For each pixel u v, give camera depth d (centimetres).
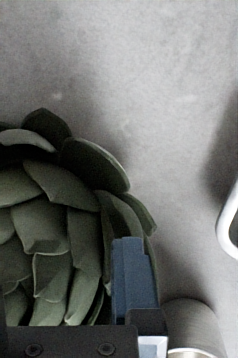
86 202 20.2
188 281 29.5
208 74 25.3
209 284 29.4
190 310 28.3
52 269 17.9
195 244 28.6
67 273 18.5
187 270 29.3
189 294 29.8
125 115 26.5
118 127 26.7
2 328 10.8
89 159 24.2
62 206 19.9
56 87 26.3
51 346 11.9
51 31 25.4
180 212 28.1
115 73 25.8
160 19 24.6
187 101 25.9
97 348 11.8
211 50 24.9
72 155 24.4
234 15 24.2
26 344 11.9
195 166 27.0
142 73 25.6
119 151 27.2
